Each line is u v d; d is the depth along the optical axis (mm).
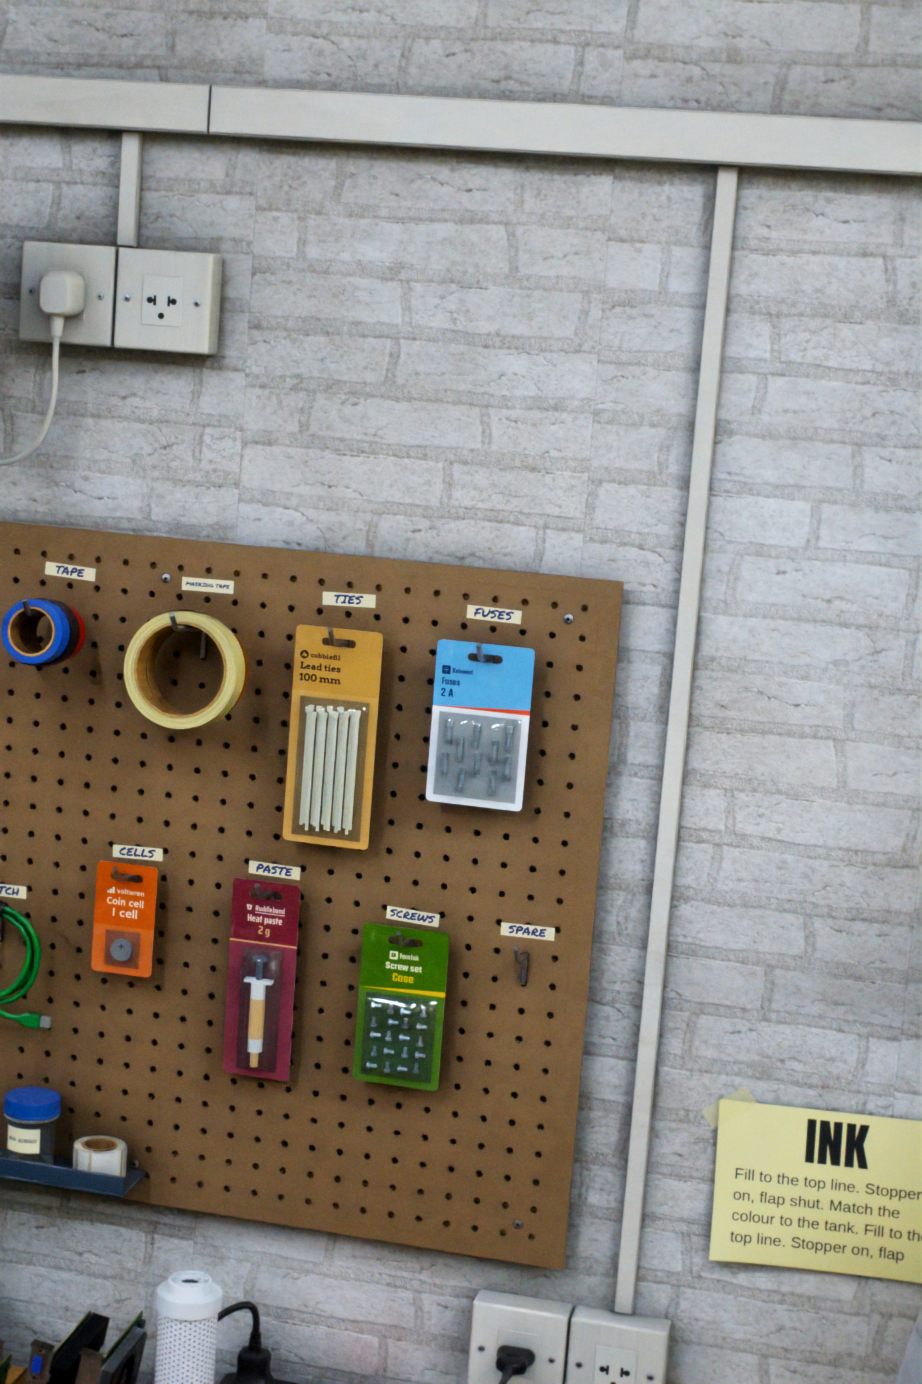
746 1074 1969
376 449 1964
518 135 1877
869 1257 1962
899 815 1908
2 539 2029
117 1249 2127
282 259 1959
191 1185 2076
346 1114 2033
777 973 1950
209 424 1994
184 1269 2114
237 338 1978
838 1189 1960
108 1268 2132
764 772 1928
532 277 1913
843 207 1849
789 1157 1966
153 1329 2130
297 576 1973
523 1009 2005
